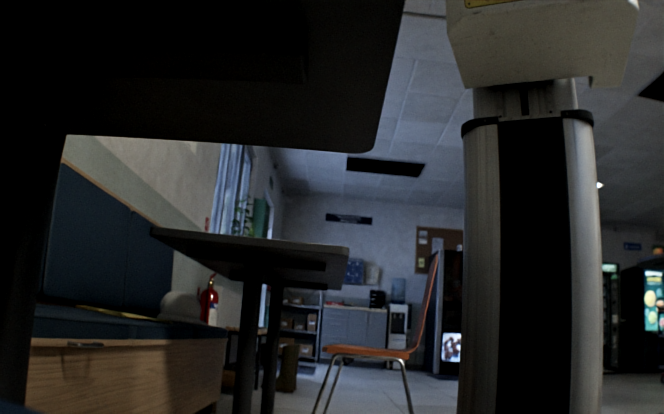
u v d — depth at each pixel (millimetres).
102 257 1713
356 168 6657
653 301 6862
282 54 355
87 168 1661
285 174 7293
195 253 1614
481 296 798
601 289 722
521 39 719
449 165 6199
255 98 486
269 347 2215
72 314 957
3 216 321
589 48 702
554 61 759
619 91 3811
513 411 715
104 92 493
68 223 1455
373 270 7868
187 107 520
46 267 1322
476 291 808
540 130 812
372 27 351
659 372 6569
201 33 360
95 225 1657
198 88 474
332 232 8124
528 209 791
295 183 7688
